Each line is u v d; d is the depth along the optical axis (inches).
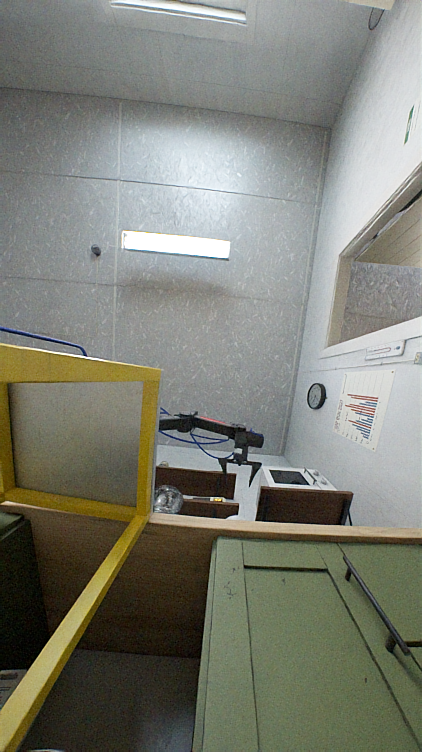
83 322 76.54
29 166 65.64
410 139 31.70
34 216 68.82
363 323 78.12
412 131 31.31
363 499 36.38
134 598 18.27
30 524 16.44
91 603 8.86
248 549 15.53
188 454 79.59
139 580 17.82
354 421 41.87
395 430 31.07
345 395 46.22
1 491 14.73
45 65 55.60
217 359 80.24
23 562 15.96
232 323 77.64
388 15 39.12
